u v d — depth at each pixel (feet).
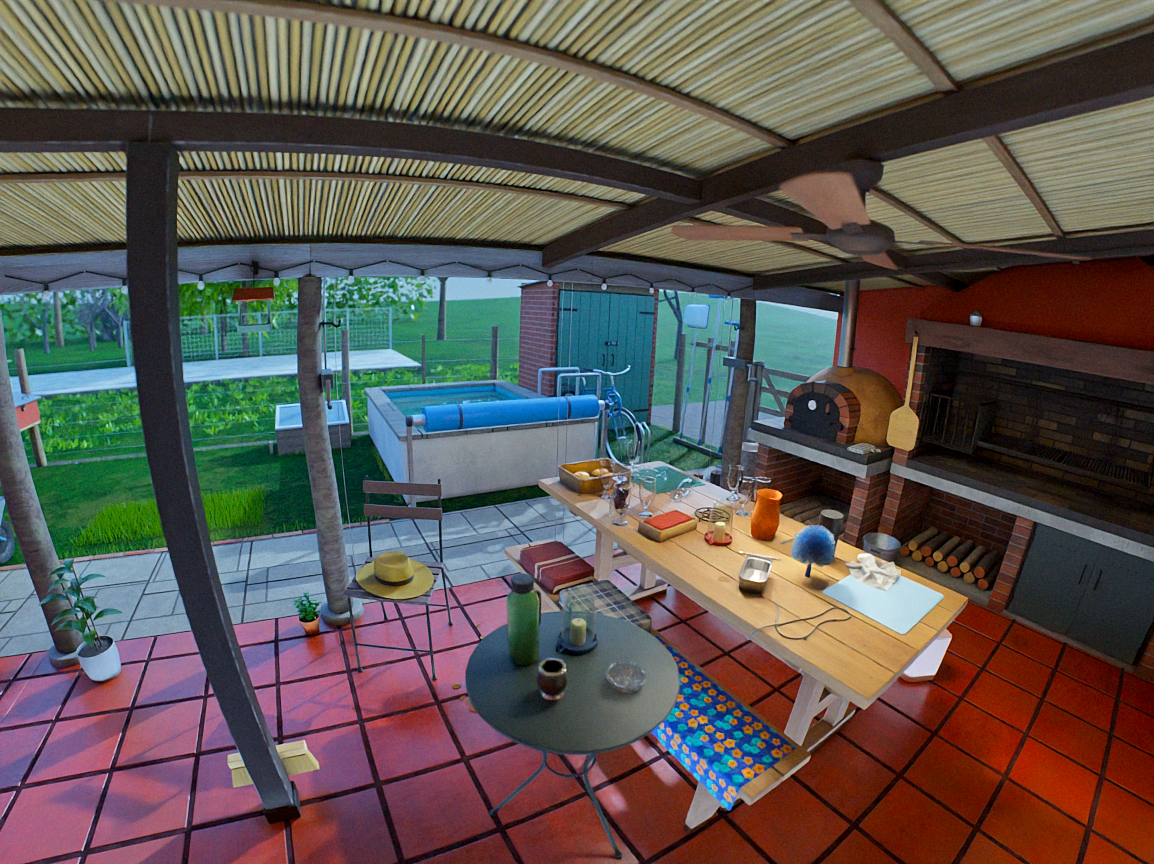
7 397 4.713
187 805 4.032
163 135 2.597
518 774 5.417
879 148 3.390
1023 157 3.729
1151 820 3.595
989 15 2.029
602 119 4.017
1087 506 7.300
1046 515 7.544
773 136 4.099
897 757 5.370
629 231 6.501
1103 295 6.774
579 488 8.433
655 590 9.781
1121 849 3.398
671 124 4.106
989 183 4.516
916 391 10.032
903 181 4.932
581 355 21.367
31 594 6.834
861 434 11.226
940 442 10.083
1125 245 4.926
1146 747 4.567
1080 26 1.891
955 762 5.098
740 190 4.782
